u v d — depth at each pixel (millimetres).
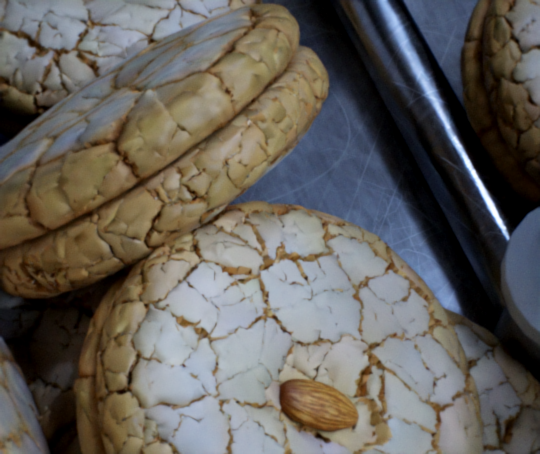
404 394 356
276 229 359
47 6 439
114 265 348
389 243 450
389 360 358
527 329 376
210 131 343
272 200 455
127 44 436
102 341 337
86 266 348
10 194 349
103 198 341
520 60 421
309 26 479
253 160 348
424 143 441
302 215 366
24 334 391
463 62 440
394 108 449
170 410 326
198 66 350
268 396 340
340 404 346
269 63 353
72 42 436
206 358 334
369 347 359
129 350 331
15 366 366
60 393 380
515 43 422
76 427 373
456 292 445
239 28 365
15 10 439
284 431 341
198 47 362
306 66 368
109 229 342
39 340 388
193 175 342
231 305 342
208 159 343
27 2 440
